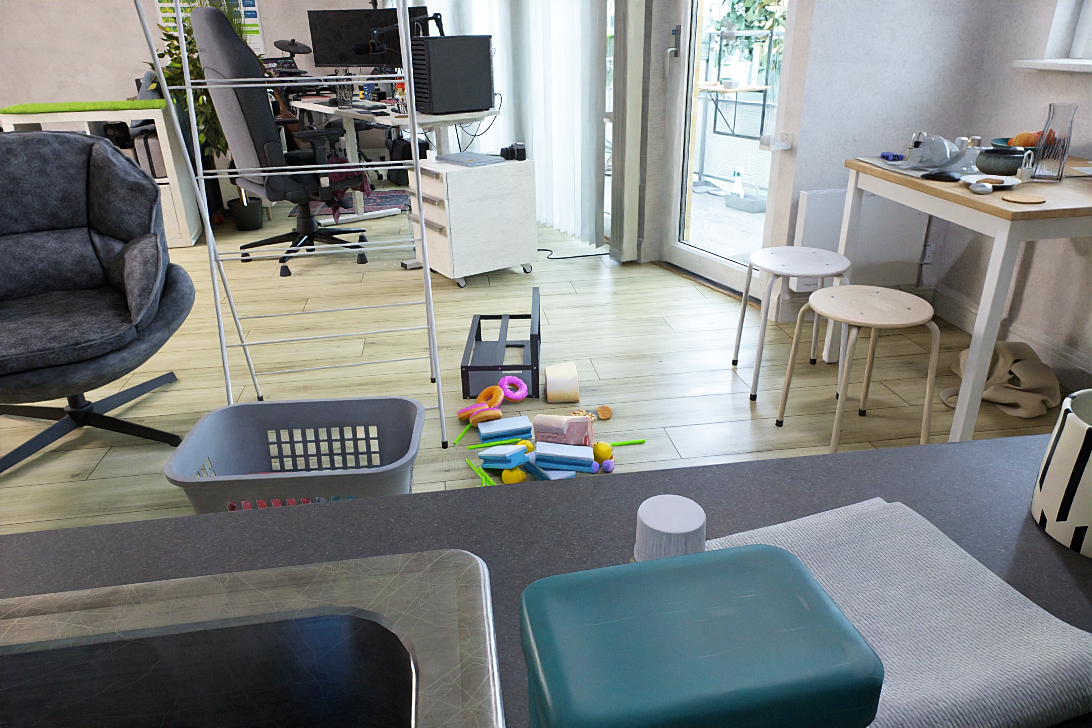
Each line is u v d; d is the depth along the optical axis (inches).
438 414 98.97
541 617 8.46
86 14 254.61
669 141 148.05
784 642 8.11
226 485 66.43
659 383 105.99
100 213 96.38
